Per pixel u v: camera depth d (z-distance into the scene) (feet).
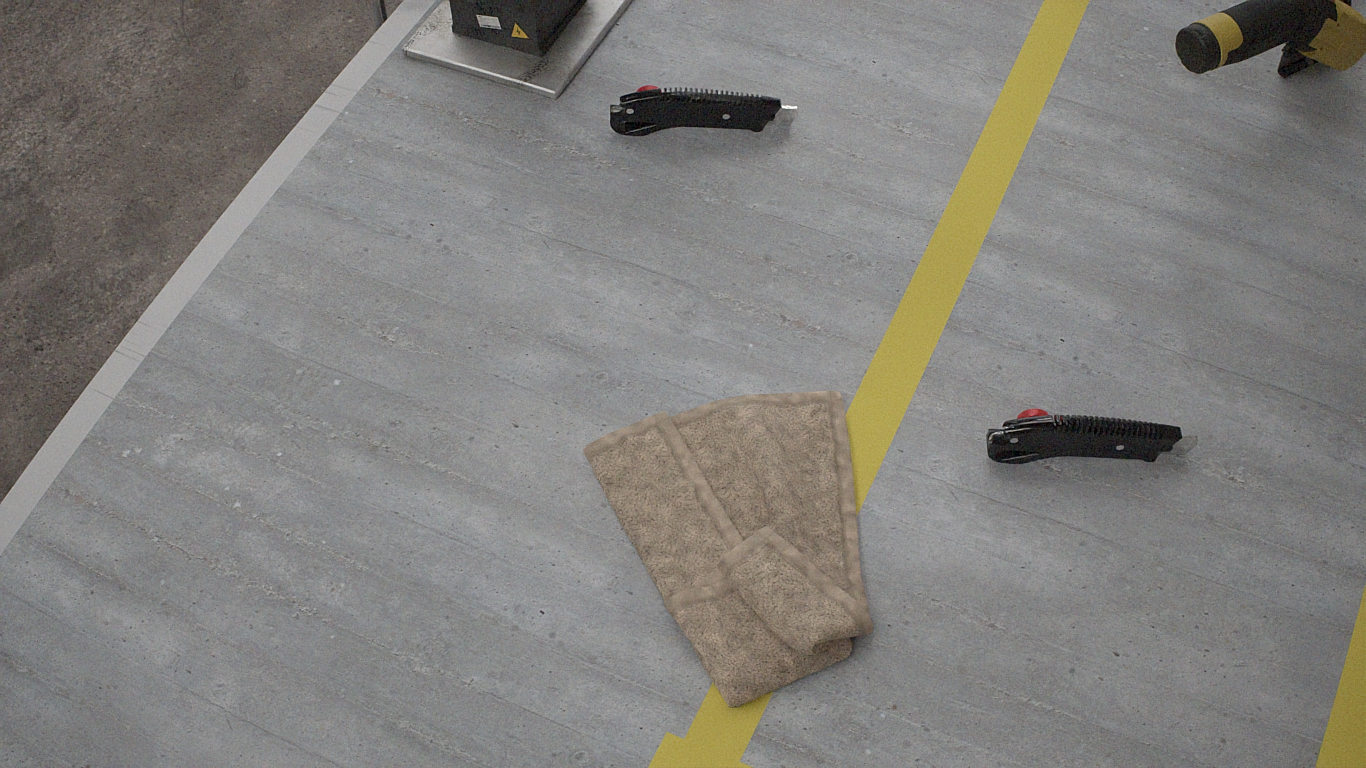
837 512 3.633
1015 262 4.070
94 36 8.877
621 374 3.888
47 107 8.535
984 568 3.556
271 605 3.532
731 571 3.458
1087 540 3.591
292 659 3.452
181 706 3.383
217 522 3.661
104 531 3.649
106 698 3.392
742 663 3.354
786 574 3.445
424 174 4.291
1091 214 4.163
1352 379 3.836
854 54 4.532
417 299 4.038
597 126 4.380
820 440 3.749
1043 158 4.284
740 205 4.198
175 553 3.613
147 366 3.934
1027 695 3.371
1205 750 3.278
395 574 3.576
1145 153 4.293
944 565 3.563
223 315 4.024
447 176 4.284
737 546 3.494
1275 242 4.102
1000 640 3.450
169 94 8.540
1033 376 3.860
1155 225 4.139
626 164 4.293
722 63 4.518
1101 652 3.425
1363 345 3.898
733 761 3.301
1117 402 3.811
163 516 3.672
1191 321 3.951
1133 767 3.263
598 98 4.445
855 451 3.745
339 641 3.478
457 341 3.957
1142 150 4.300
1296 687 3.354
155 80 8.615
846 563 3.554
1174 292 4.006
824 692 3.390
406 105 4.451
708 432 3.768
